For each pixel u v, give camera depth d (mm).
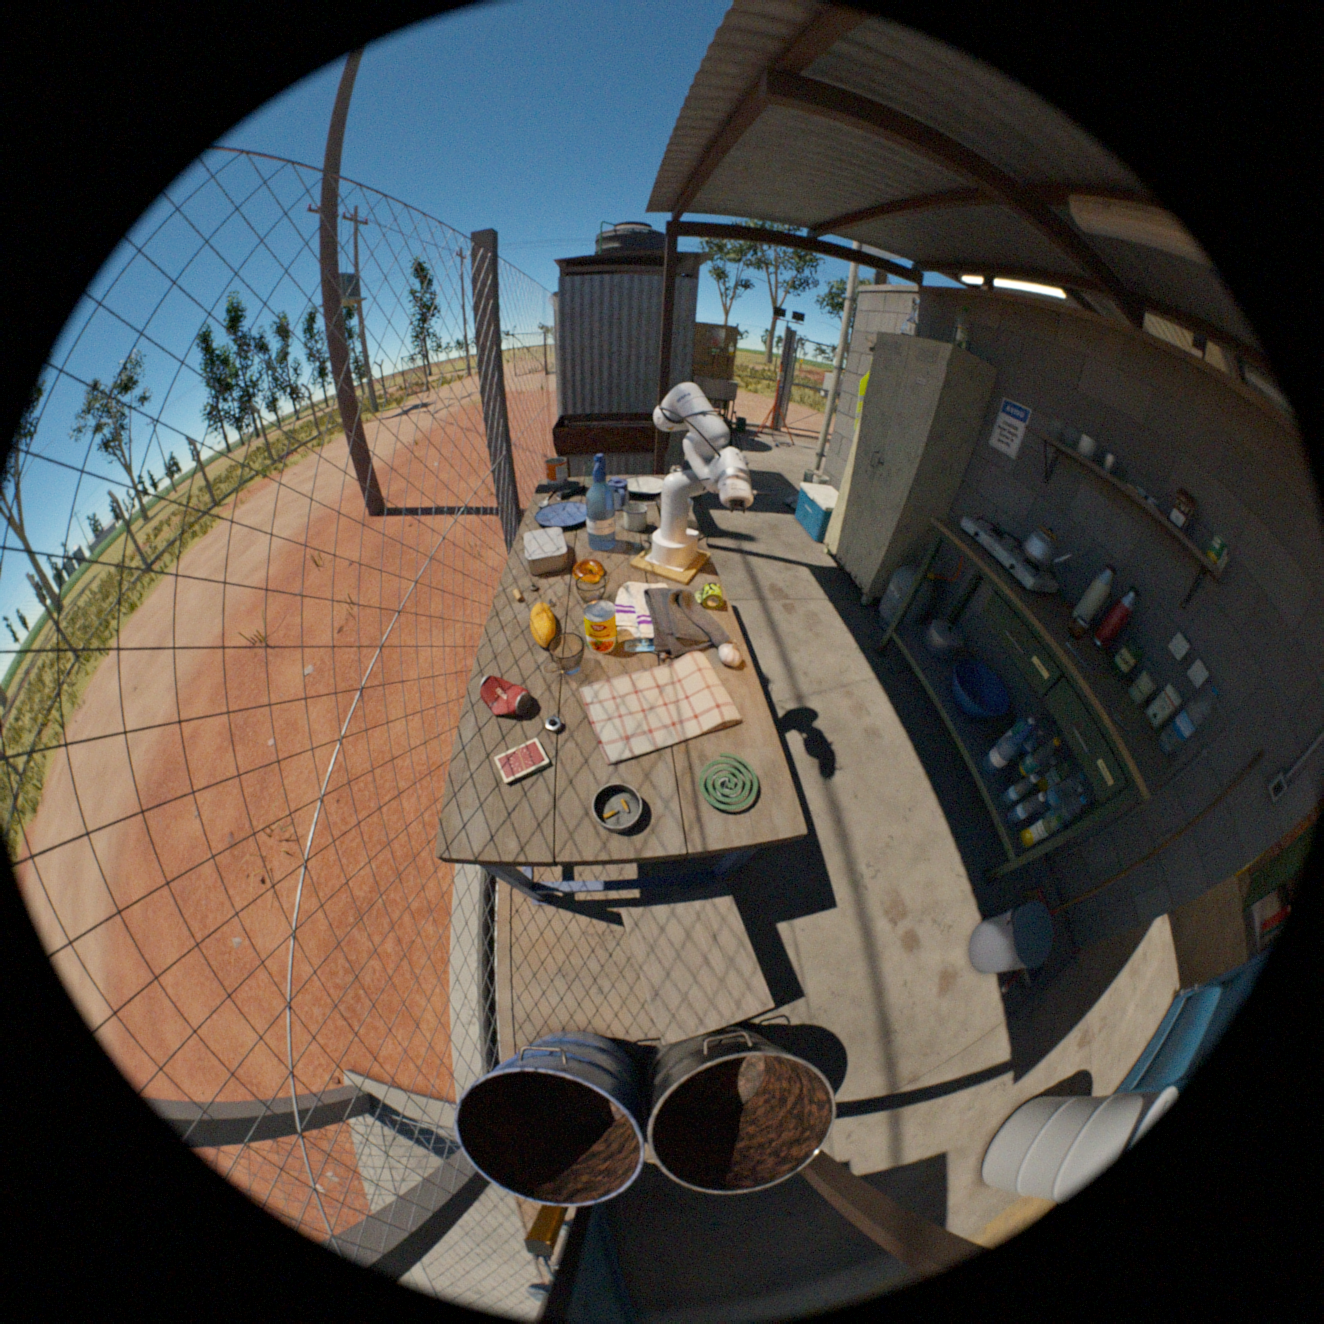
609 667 882
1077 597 1051
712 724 764
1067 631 918
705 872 1054
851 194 658
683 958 679
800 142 378
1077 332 568
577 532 1321
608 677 861
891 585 2053
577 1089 651
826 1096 393
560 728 751
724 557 2650
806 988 913
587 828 619
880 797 1425
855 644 2092
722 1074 707
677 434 3085
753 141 423
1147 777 473
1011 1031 572
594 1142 453
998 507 1461
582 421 2646
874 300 1851
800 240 1252
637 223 2774
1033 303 703
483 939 958
